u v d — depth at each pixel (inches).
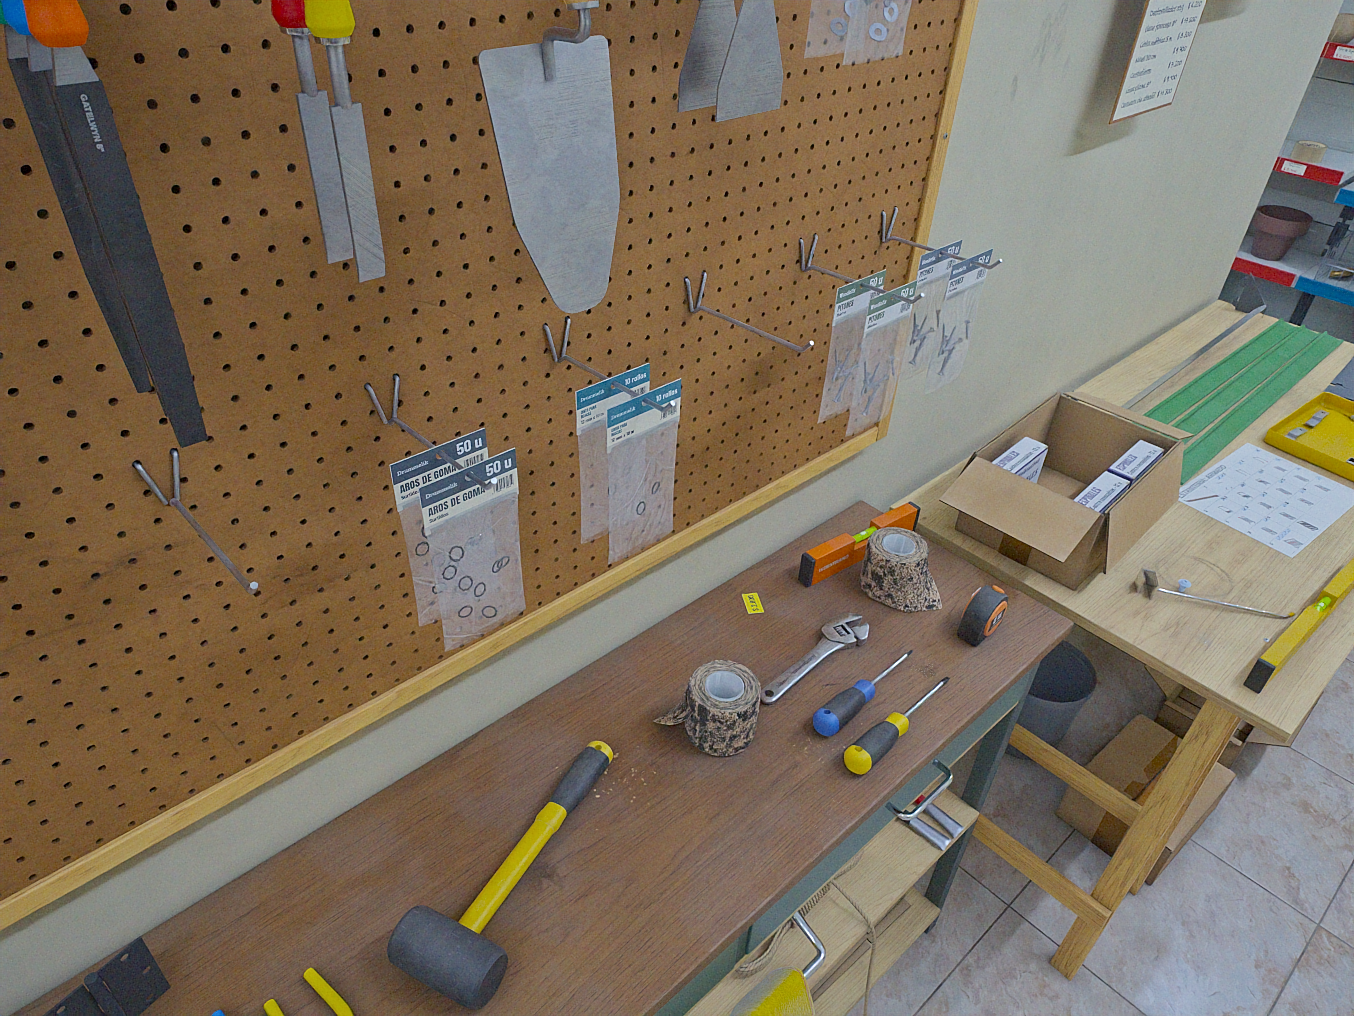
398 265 28.43
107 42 20.88
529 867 38.25
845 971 64.03
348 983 34.25
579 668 47.17
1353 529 61.87
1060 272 64.44
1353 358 81.77
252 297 25.84
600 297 27.26
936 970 68.33
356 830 39.31
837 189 41.44
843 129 39.77
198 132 22.98
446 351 31.16
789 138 37.72
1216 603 54.87
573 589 42.09
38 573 25.41
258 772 34.01
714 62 28.86
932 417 61.44
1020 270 60.04
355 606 33.73
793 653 48.57
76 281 22.70
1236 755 81.87
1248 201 85.46
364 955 35.10
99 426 24.68
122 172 17.88
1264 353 82.43
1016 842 67.67
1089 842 77.45
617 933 36.15
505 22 27.09
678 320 38.34
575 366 35.57
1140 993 67.55
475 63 27.19
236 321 25.85
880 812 45.13
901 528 52.50
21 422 23.35
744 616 50.67
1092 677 81.51
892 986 67.27
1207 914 72.69
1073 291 67.57
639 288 35.93
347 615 33.67
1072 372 75.28
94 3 20.39
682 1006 38.51
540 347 33.91
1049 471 65.75
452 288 30.15
